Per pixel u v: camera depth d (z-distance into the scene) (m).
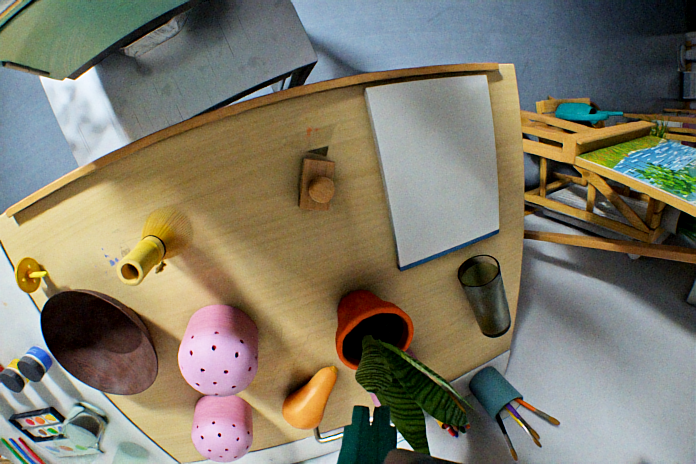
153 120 0.338
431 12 0.929
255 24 0.328
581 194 1.112
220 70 0.340
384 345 0.328
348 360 0.323
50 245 0.250
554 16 1.040
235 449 0.324
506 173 0.379
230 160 0.284
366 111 0.302
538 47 1.088
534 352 0.620
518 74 1.117
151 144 0.248
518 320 0.743
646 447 0.281
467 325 0.470
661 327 0.480
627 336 0.520
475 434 0.482
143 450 0.401
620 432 0.336
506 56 1.070
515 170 0.382
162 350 0.338
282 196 0.312
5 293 0.242
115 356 0.317
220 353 0.269
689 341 0.398
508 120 0.350
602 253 0.865
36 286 0.241
